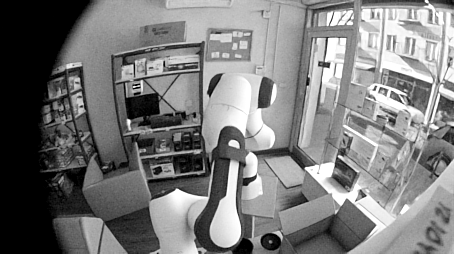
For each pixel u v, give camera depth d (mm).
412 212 244
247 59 2316
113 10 1100
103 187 1028
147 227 1506
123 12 1199
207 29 1882
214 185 311
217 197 304
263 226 1836
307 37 2371
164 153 2073
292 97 2908
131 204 1283
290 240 659
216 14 1814
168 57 1577
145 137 2196
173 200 318
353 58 1703
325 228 769
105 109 1697
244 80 439
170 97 2126
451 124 2672
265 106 546
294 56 2563
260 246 696
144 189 1355
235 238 298
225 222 293
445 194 153
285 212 637
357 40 1589
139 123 1953
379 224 811
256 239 728
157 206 295
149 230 1481
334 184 1911
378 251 183
